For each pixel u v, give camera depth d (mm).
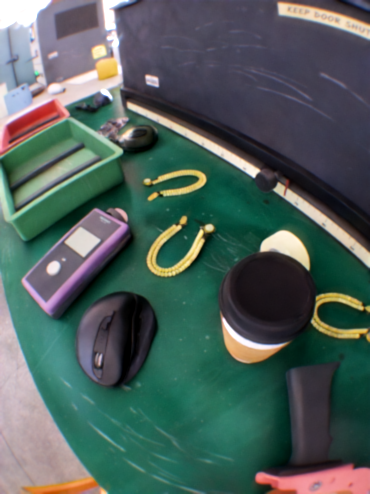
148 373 228
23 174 461
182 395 214
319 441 137
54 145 518
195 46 322
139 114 579
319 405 161
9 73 1229
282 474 116
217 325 256
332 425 173
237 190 379
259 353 173
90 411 202
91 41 994
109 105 658
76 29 873
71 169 443
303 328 148
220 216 348
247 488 143
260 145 348
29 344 245
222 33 266
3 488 356
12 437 666
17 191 424
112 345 217
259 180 332
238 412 199
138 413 203
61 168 450
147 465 167
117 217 318
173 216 352
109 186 390
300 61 214
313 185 299
